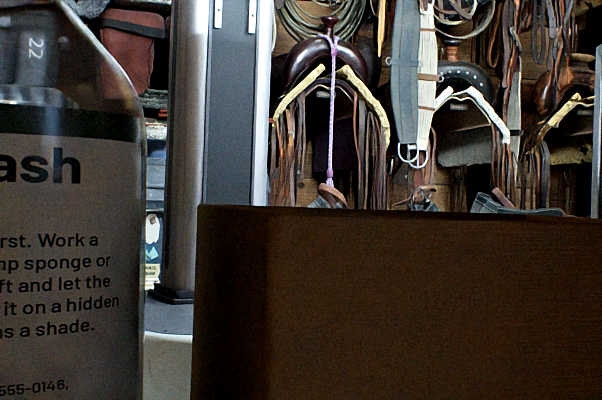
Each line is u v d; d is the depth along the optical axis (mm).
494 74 3844
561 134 3572
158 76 3400
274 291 241
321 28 3043
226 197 1221
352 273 248
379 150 2898
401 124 2866
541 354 266
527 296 265
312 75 2816
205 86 1202
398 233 252
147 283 2453
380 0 2845
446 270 257
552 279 267
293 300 242
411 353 253
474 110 3061
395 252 252
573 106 3137
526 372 265
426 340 255
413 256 253
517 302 264
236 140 1228
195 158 1198
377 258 250
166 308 1131
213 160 1210
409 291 253
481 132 3187
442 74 3026
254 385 252
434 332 255
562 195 3823
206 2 1202
